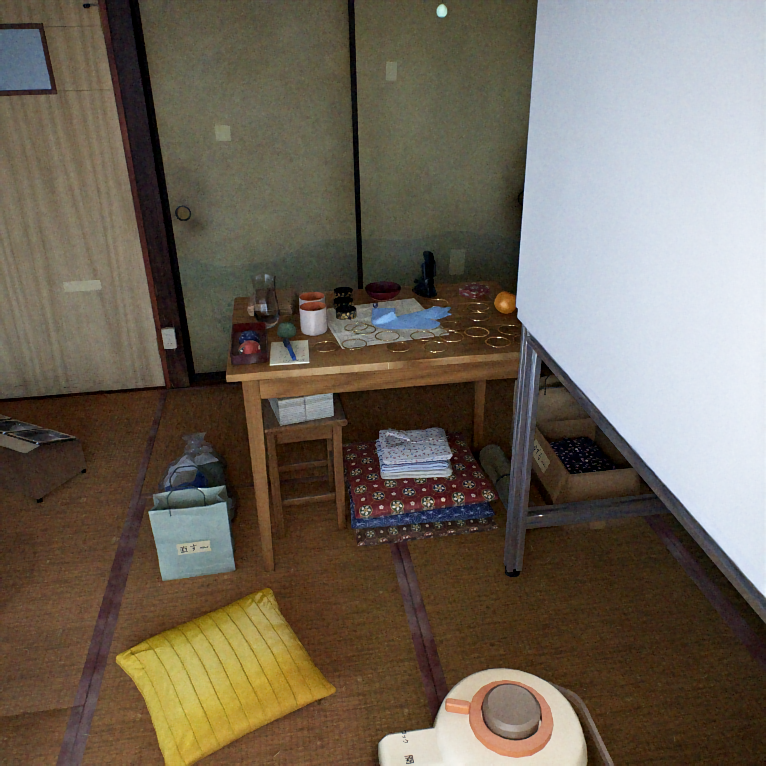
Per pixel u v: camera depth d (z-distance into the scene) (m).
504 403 3.118
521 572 2.155
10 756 1.630
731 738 1.643
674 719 1.690
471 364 1.954
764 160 0.840
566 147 1.403
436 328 2.076
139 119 2.771
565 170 1.417
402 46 2.822
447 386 3.274
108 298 3.081
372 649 1.895
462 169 3.077
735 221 0.902
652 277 1.117
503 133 3.036
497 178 3.119
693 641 1.902
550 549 2.247
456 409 3.076
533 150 1.582
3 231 2.892
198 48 2.744
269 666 1.711
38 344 3.124
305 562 2.209
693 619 1.972
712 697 1.743
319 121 2.932
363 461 2.401
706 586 2.085
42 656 1.890
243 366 1.863
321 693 1.689
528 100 2.990
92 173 2.847
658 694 1.754
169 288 3.087
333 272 3.230
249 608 1.890
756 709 1.711
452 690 0.882
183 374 3.276
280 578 2.146
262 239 3.113
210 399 3.195
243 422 3.004
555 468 2.293
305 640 1.927
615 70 1.180
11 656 1.892
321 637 1.935
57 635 1.955
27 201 2.855
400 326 2.088
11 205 2.853
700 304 0.994
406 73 2.869
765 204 0.844
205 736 1.570
